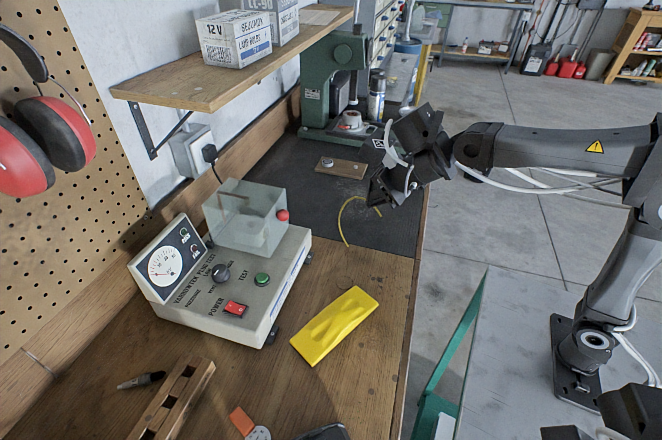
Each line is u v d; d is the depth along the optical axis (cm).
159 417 51.7
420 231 90.4
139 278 58.4
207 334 65.8
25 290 48.2
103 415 54.4
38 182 38.1
